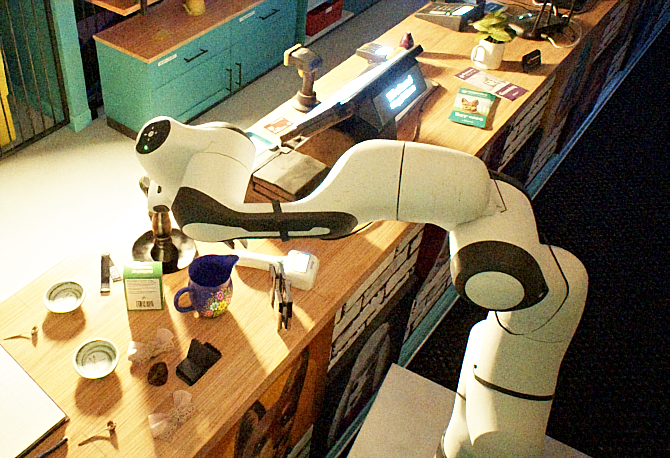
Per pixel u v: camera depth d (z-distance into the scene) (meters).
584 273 0.885
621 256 2.800
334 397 1.835
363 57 2.346
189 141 0.970
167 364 1.366
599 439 2.166
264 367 1.352
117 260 1.609
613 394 2.291
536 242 0.860
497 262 0.815
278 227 0.890
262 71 4.010
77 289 1.523
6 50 3.840
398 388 1.449
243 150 0.968
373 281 1.768
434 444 1.343
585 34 2.452
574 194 3.126
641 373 2.355
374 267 1.597
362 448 1.343
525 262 0.816
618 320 2.538
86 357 1.377
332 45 4.424
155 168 0.993
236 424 1.344
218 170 0.940
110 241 1.663
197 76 3.551
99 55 3.469
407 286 2.001
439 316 2.543
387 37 2.493
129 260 1.607
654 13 3.781
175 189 1.038
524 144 2.550
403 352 2.349
